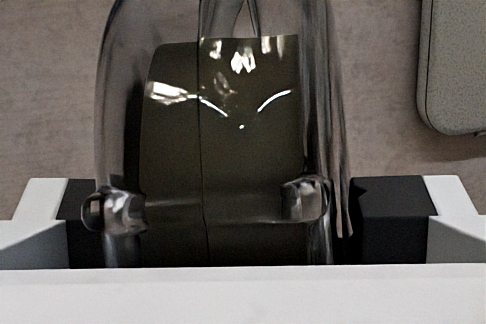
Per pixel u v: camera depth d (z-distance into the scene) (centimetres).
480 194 52.4
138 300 9.9
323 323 9.6
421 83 47.6
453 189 15.0
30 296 10.0
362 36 46.0
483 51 47.7
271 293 10.1
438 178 15.4
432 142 49.8
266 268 10.8
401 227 14.2
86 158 41.9
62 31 39.7
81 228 13.9
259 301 10.0
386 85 47.5
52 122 40.7
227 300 10.0
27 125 40.3
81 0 39.7
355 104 47.0
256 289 10.2
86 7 39.8
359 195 15.1
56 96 40.5
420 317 9.8
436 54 46.5
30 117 40.3
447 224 13.9
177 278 10.4
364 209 14.4
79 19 39.9
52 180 15.0
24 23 39.0
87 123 41.4
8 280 10.3
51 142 41.0
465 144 50.8
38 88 40.0
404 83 47.9
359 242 14.6
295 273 10.6
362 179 15.3
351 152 47.8
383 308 9.9
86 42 40.3
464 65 47.4
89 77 40.8
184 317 9.7
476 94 48.3
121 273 10.6
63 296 10.0
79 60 40.4
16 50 39.2
